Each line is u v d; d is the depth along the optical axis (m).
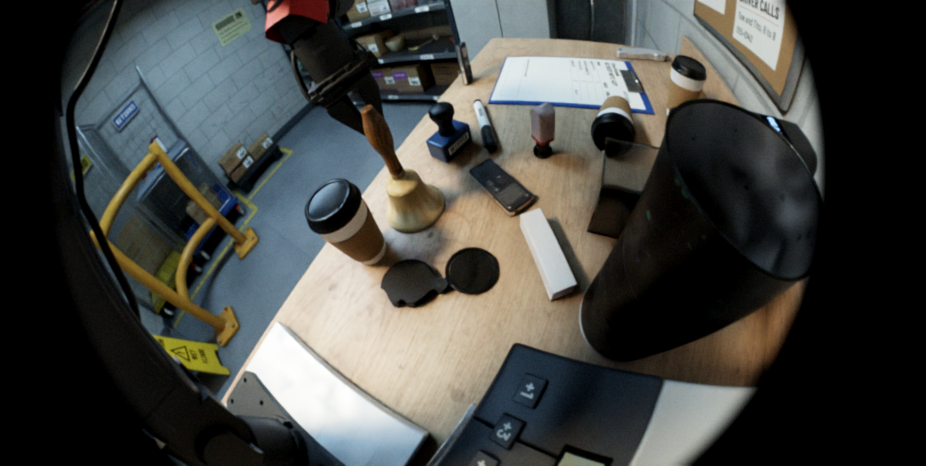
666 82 0.398
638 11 0.924
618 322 0.121
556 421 0.080
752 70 0.168
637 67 0.461
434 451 0.141
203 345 0.981
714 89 0.296
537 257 0.239
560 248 0.233
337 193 0.253
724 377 0.084
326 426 0.156
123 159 1.251
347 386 0.188
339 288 0.292
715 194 0.106
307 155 2.353
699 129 0.095
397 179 0.307
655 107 0.359
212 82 1.977
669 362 0.130
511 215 0.303
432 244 0.308
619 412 0.065
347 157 2.124
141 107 1.353
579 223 0.270
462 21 1.514
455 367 0.200
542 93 0.461
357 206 0.248
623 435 0.055
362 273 0.301
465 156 0.401
